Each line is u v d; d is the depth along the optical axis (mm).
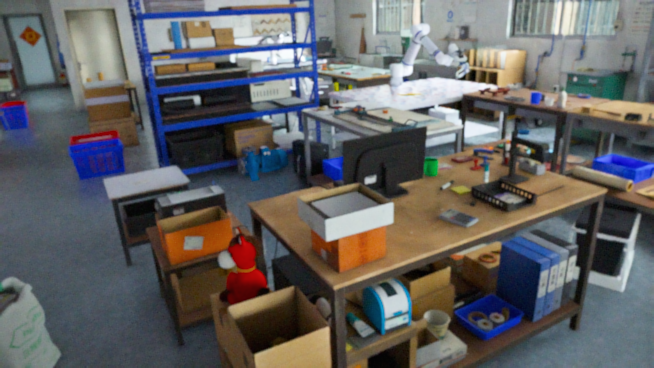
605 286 2945
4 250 3818
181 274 3007
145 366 2456
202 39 5085
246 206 4476
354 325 1864
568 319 2664
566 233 3658
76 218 4384
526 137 6353
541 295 2338
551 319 2398
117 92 6560
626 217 2975
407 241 1848
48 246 3851
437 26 8782
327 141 6624
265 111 5445
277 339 1730
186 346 2592
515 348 2459
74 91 9575
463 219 1983
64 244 3873
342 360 1703
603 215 3045
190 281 2598
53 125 8572
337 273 1644
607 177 4003
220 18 10579
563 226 3775
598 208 2289
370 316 1905
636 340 2475
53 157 6470
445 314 2192
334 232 1577
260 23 11059
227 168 5639
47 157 6484
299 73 5514
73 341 2677
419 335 2107
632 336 2506
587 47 6317
